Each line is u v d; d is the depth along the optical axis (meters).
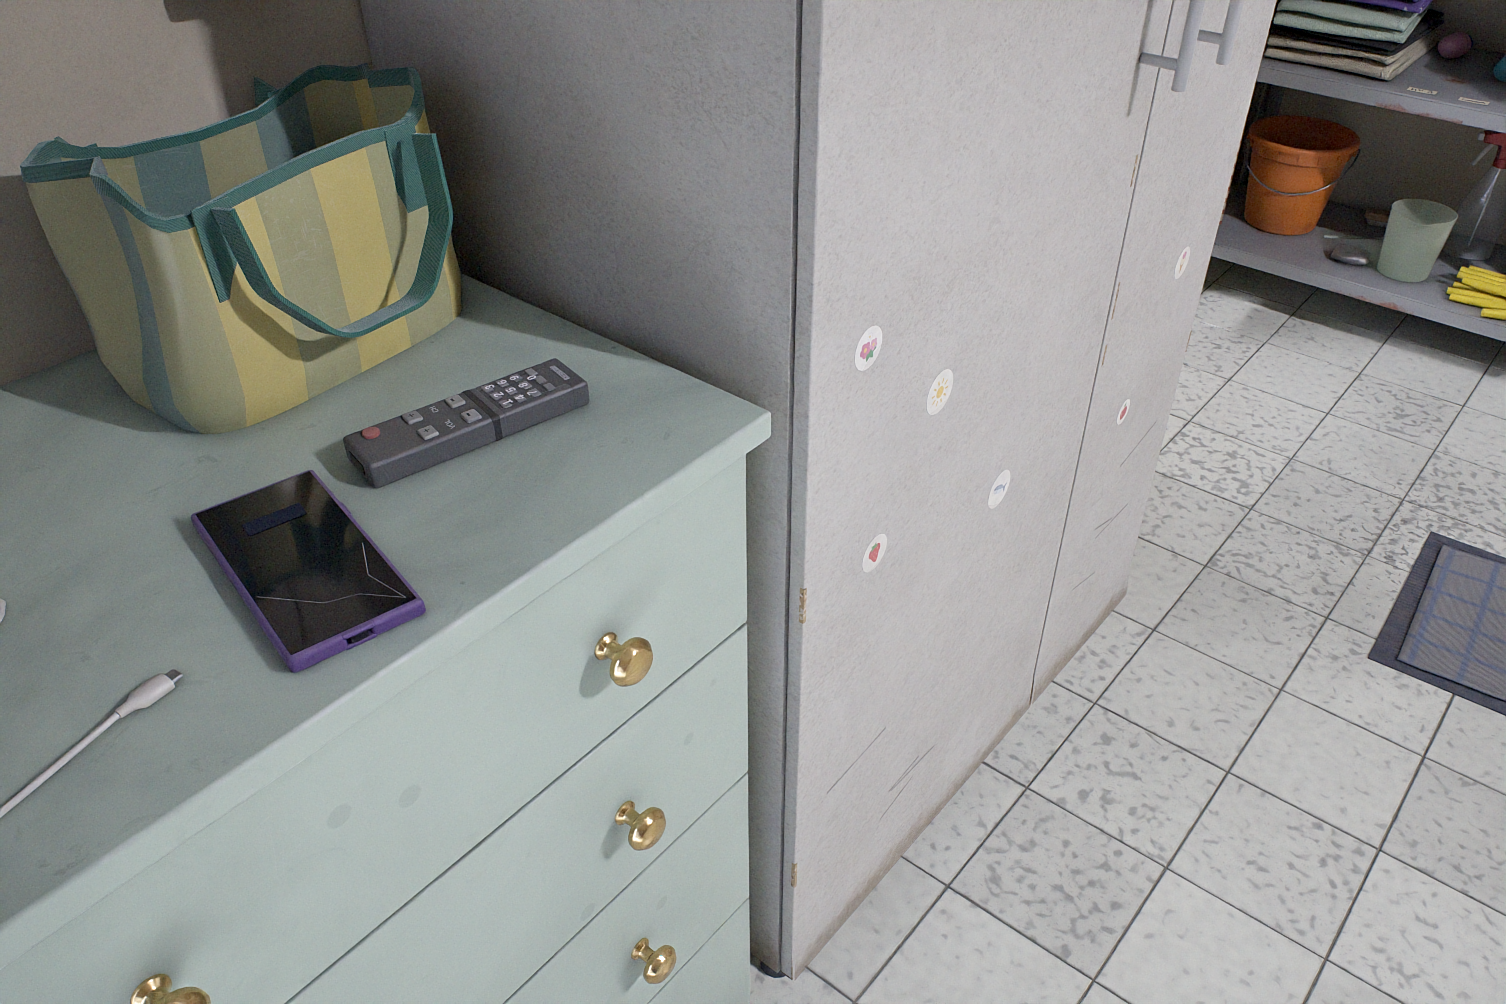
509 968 0.834
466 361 0.841
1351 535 1.986
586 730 0.790
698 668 0.875
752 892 1.208
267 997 0.646
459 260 0.993
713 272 0.799
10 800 0.530
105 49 0.786
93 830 0.521
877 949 1.378
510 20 0.808
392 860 0.683
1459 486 2.095
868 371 0.850
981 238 0.907
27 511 0.703
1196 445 2.197
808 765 1.055
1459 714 1.668
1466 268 2.379
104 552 0.673
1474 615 1.818
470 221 0.955
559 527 0.691
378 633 0.617
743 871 1.094
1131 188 1.112
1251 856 1.480
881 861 1.331
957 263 0.892
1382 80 2.253
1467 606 1.835
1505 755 1.609
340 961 0.684
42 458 0.746
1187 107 1.142
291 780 0.595
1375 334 2.527
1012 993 1.335
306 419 0.782
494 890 0.780
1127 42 0.974
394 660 0.605
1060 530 1.366
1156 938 1.389
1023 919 1.409
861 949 1.378
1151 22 0.995
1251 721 1.658
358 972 0.700
